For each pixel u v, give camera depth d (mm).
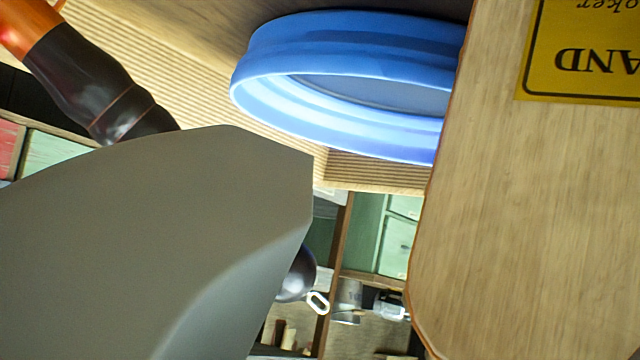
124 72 207
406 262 3175
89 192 58
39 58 198
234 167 77
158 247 54
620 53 156
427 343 146
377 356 4039
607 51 157
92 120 203
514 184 152
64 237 51
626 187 143
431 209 156
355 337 3878
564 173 149
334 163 576
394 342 4241
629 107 150
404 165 541
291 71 322
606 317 135
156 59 429
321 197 2835
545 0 168
